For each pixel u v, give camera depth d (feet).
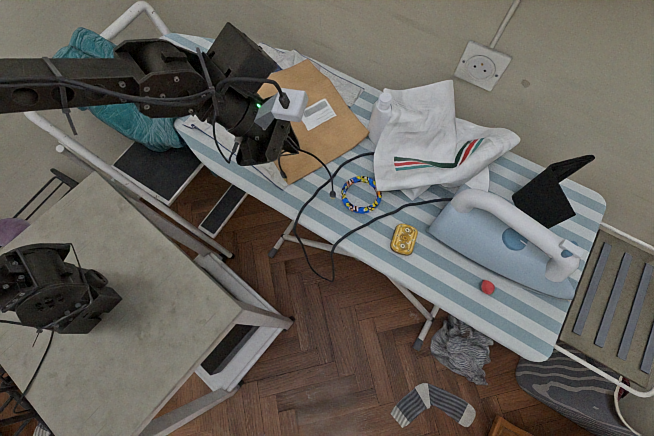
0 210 3.594
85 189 2.319
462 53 2.087
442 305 1.977
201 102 1.160
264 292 4.869
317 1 2.372
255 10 2.809
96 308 1.901
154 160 3.982
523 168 2.270
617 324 1.967
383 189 2.079
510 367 4.457
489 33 1.891
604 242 2.133
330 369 4.496
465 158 2.192
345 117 2.424
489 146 2.033
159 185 3.861
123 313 2.024
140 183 3.886
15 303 1.447
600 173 2.265
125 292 2.067
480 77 2.123
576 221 2.130
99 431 1.811
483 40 1.944
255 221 5.252
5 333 1.999
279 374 4.491
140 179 3.898
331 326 4.686
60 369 1.923
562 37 1.704
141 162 3.978
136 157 4.005
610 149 2.076
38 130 3.519
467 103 2.392
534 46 1.815
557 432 4.189
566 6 1.585
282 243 5.119
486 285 1.930
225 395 3.699
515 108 2.207
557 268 1.694
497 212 1.692
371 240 2.123
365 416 4.298
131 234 2.197
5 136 3.285
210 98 1.332
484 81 2.133
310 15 2.518
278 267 4.993
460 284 2.012
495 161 2.294
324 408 4.340
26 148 3.506
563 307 1.951
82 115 3.846
